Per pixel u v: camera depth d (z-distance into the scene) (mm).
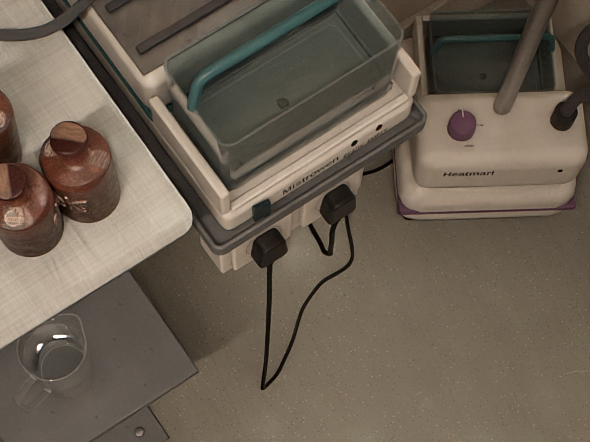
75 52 1071
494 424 1923
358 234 2000
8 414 1585
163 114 1083
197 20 1077
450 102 1779
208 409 1916
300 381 1932
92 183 957
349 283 1977
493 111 1776
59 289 1011
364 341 1952
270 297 1368
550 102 1783
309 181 1173
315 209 1241
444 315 1968
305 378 1934
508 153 1763
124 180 1038
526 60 1618
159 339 1617
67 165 951
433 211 1907
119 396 1595
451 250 1997
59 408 1589
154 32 1075
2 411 1586
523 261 1996
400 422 1919
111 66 1142
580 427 1925
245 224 1160
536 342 1960
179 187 1168
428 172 1784
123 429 1896
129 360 1608
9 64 1064
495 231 2008
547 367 1950
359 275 1981
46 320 1058
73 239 1023
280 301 1966
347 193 1213
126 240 1024
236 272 1977
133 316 1625
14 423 1582
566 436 1921
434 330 1961
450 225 2009
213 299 1964
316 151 1118
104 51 1141
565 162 1774
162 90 1091
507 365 1949
